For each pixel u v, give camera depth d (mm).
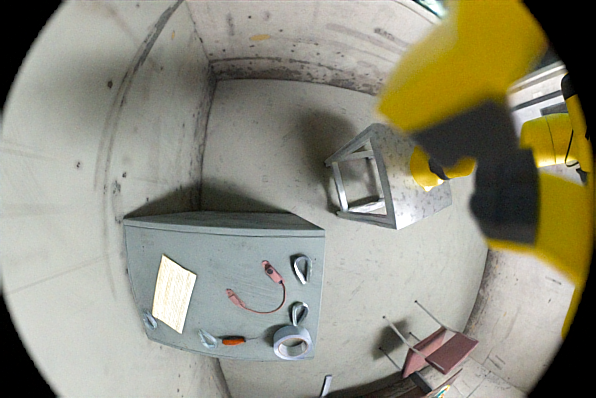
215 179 1095
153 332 373
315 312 436
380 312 1233
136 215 463
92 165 248
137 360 275
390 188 549
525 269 701
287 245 428
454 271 1358
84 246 218
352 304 1201
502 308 896
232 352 406
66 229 161
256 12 523
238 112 1111
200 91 866
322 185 1174
